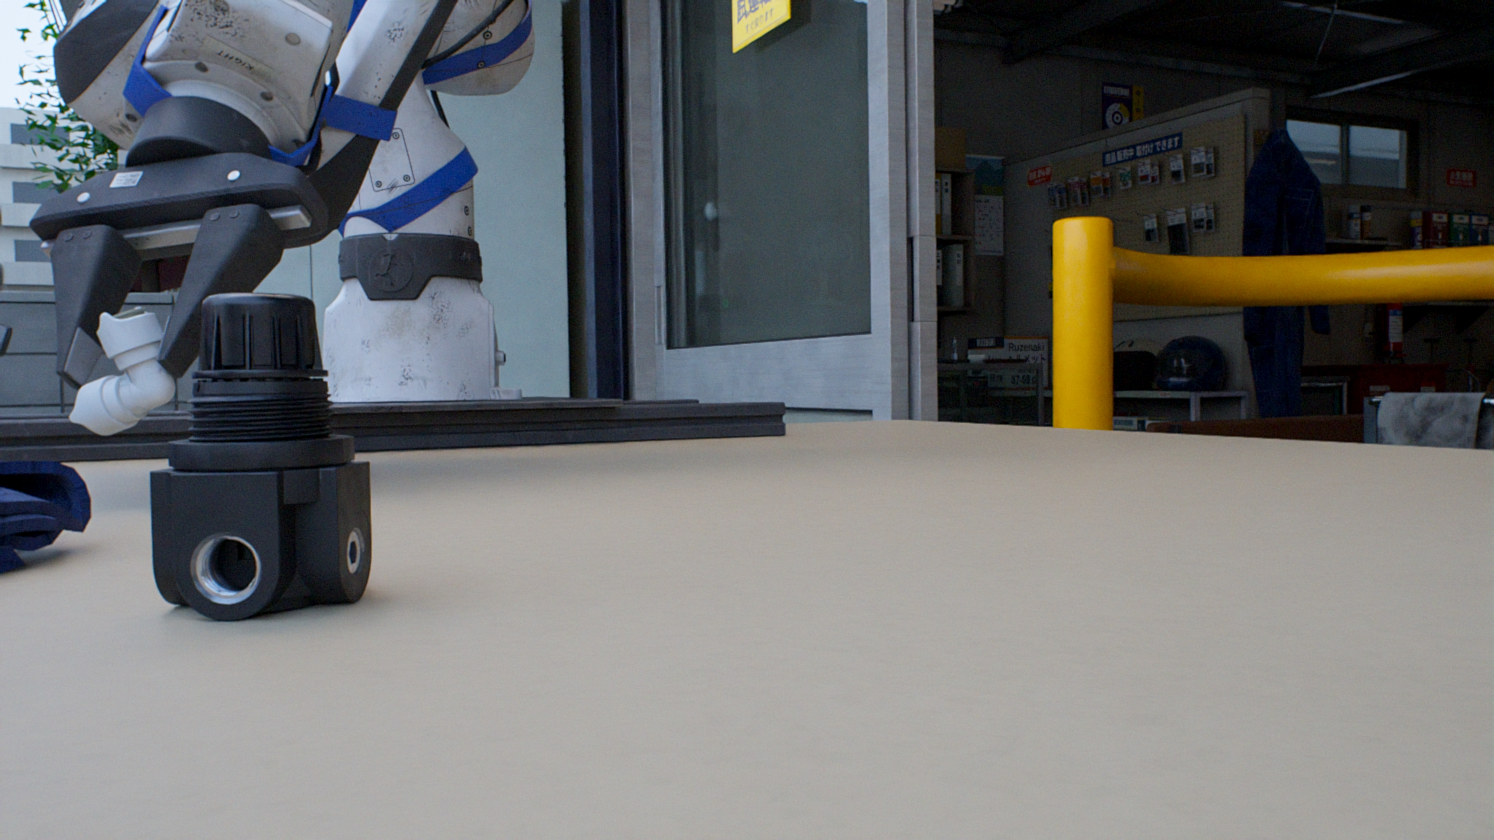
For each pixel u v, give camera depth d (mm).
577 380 2920
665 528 416
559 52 2736
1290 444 824
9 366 4550
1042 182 5986
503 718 184
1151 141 5269
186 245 575
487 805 147
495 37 1036
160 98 576
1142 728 174
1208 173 4951
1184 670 207
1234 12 6276
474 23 1018
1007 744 167
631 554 355
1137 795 146
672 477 631
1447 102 7728
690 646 232
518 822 141
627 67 2507
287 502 266
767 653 225
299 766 163
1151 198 5280
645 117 2511
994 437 976
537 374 2731
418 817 143
